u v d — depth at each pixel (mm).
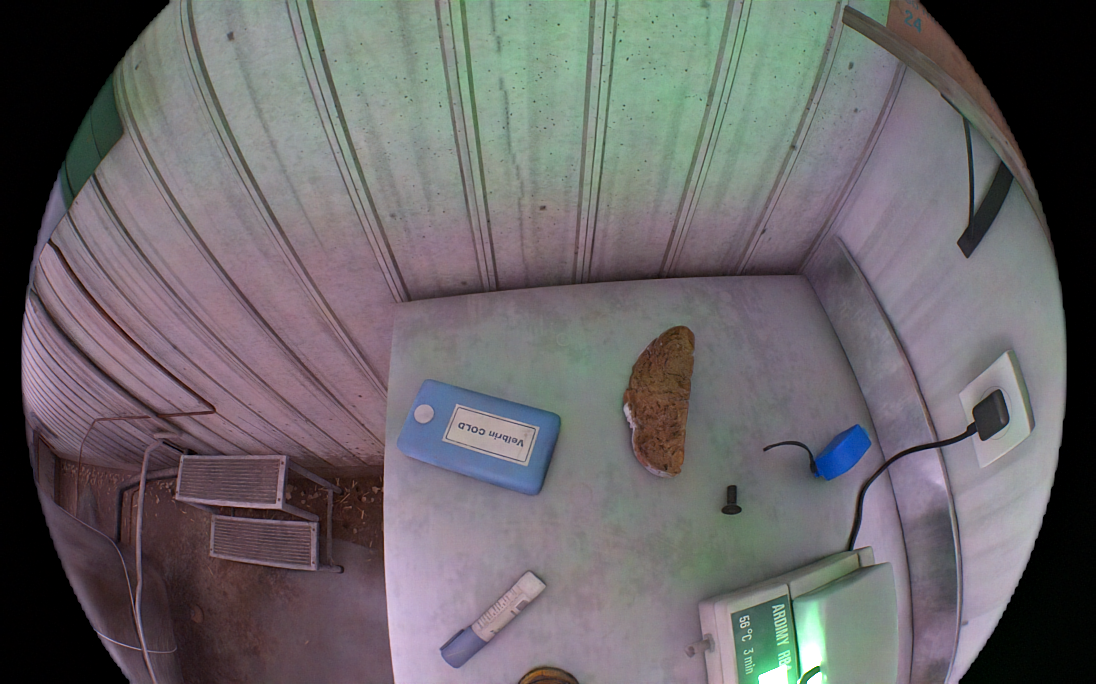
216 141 261
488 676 291
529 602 317
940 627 211
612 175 393
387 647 989
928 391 316
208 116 233
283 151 302
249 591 1028
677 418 403
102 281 339
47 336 342
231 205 335
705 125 336
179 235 341
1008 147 58
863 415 411
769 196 422
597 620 319
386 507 370
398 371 446
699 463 392
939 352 296
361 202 375
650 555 348
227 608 978
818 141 345
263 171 314
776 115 322
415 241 442
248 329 524
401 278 490
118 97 139
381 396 765
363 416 839
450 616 320
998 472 195
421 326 477
